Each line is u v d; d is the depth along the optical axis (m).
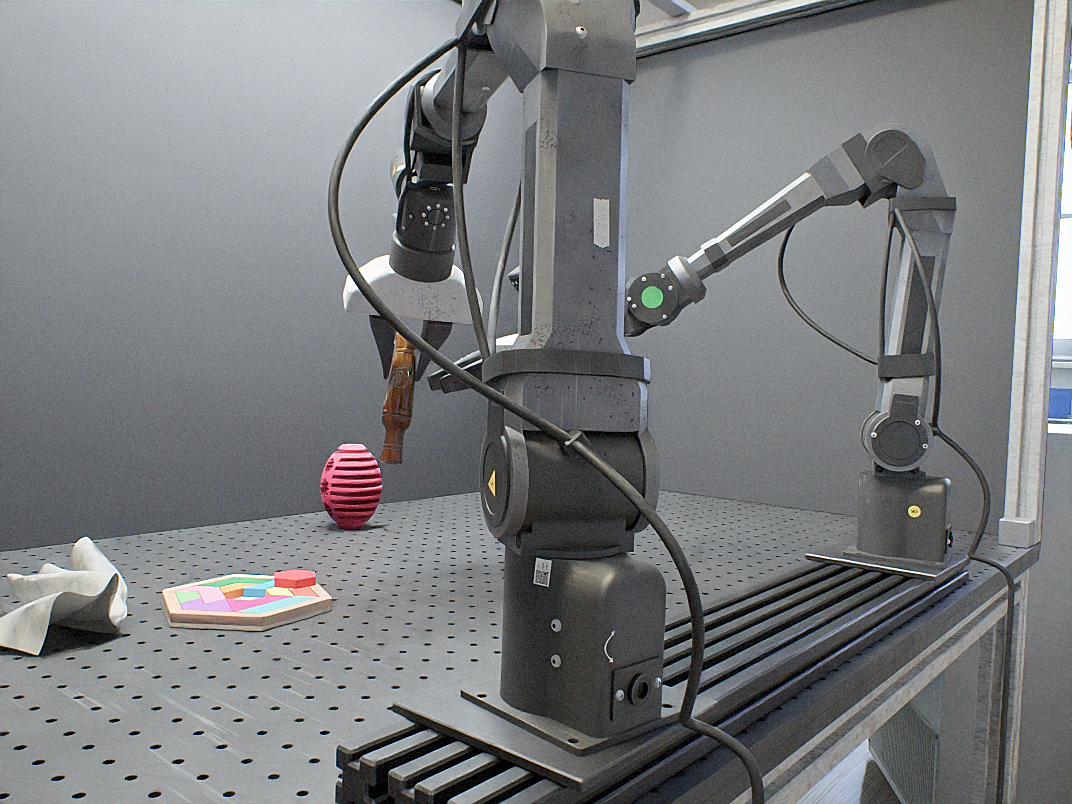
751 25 1.460
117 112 0.991
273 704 0.538
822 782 1.993
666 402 1.592
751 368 1.482
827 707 0.593
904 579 0.819
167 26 1.030
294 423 1.198
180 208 1.055
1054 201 1.153
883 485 0.863
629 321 0.946
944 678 1.655
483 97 0.675
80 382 0.976
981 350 1.249
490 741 0.411
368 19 1.258
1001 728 0.830
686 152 1.559
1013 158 1.220
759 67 1.466
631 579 0.417
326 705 0.539
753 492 1.482
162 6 1.024
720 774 0.472
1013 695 1.175
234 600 0.724
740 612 0.684
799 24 1.420
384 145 1.294
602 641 0.408
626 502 0.442
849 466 1.375
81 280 0.971
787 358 1.440
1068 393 3.539
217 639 0.659
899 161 0.839
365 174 1.269
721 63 1.512
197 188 1.070
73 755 0.460
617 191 0.443
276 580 0.772
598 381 0.442
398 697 0.556
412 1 1.321
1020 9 1.212
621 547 0.449
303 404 1.208
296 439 1.202
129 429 1.022
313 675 0.590
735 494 1.504
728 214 1.507
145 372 1.033
